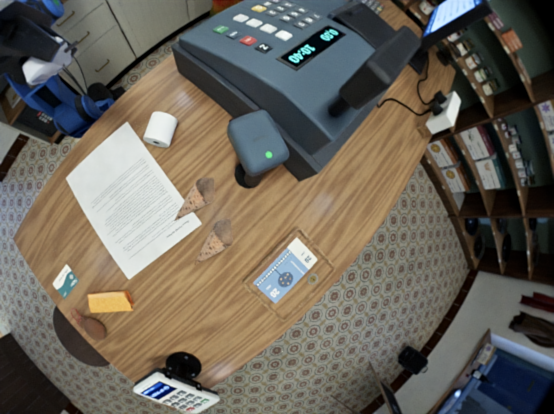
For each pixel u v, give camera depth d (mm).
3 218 1390
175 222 438
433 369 1056
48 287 436
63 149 1401
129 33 1048
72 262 437
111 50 1068
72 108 688
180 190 440
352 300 1374
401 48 117
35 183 1396
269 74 267
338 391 1354
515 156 492
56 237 438
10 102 839
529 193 492
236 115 416
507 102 398
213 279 437
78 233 439
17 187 1396
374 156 442
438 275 1374
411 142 443
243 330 434
